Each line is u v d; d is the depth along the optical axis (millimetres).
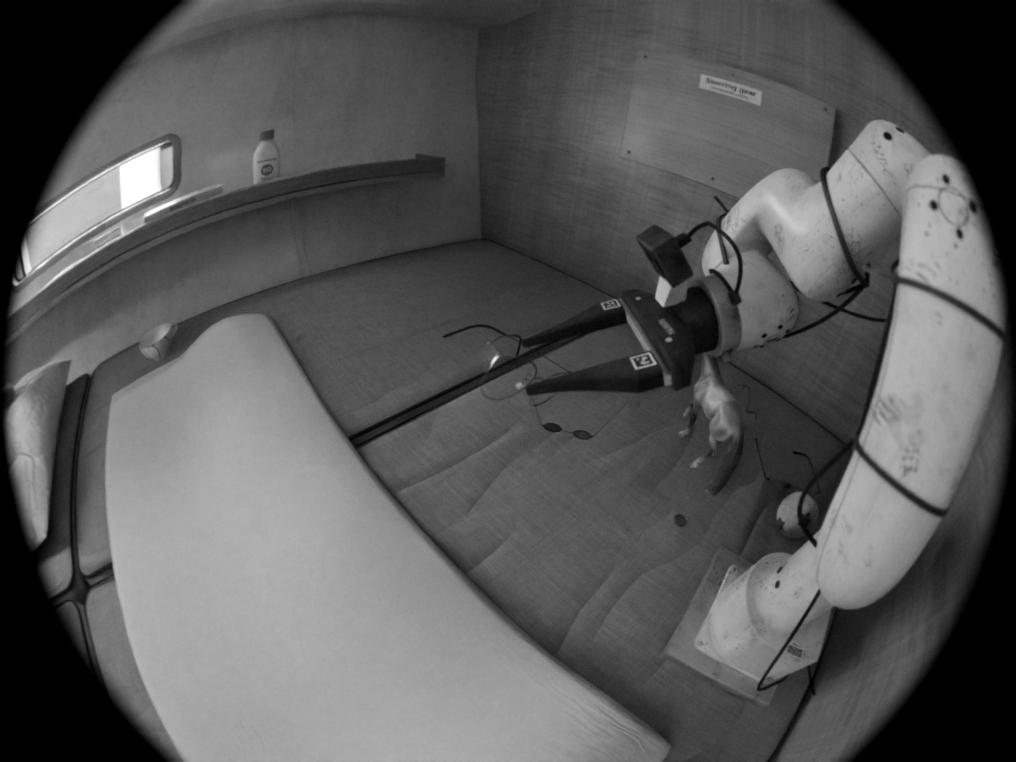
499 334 768
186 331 662
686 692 272
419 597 323
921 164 60
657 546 425
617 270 998
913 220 78
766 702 229
